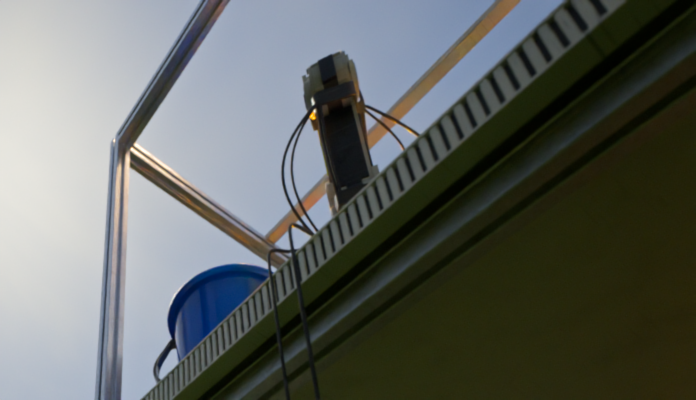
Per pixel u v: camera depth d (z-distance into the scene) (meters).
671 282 0.695
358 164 0.871
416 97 1.473
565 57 0.495
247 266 1.107
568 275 0.686
